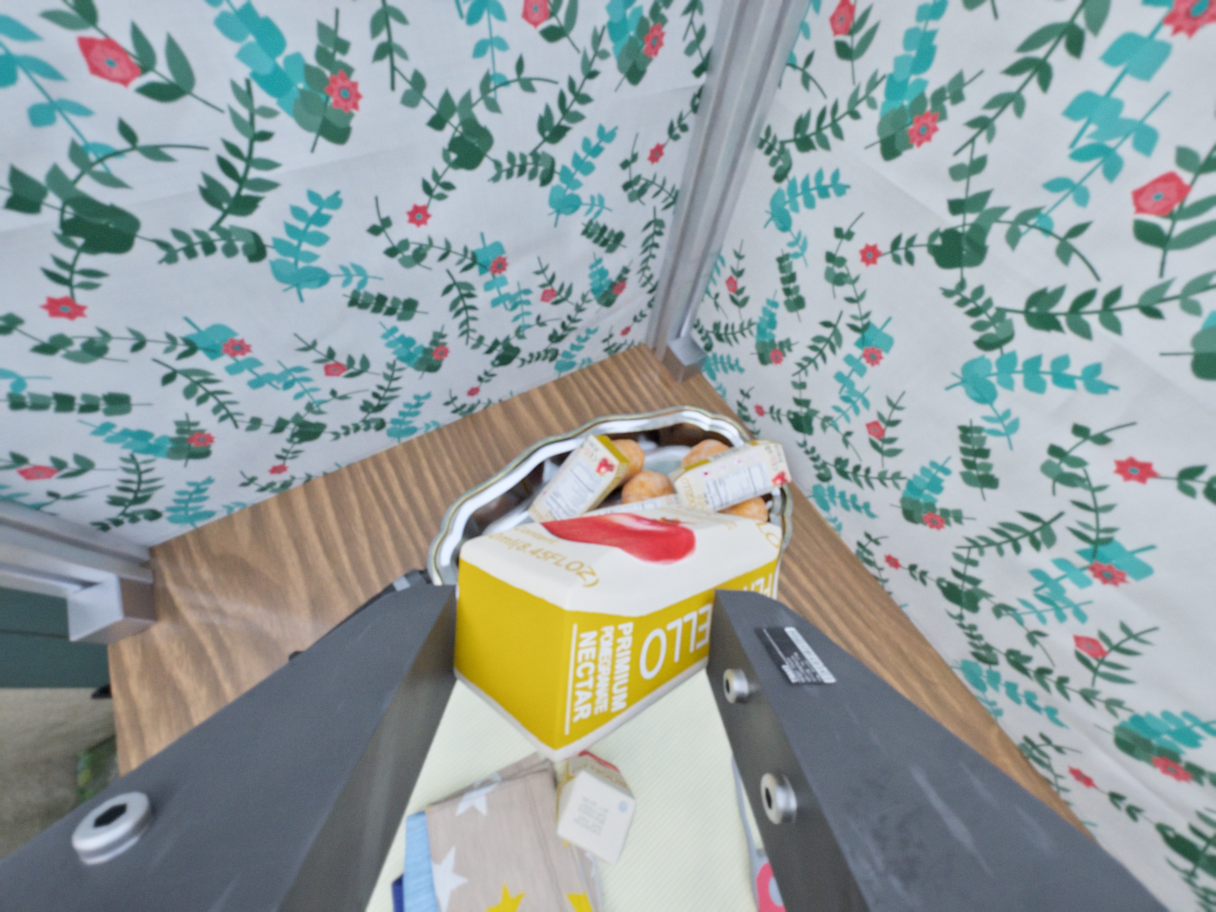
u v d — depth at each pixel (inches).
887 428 14.38
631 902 12.57
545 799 12.93
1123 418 9.36
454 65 9.65
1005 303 10.27
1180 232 7.70
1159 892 13.15
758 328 17.47
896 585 16.98
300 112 8.95
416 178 11.05
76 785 35.70
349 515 17.40
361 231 11.37
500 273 14.70
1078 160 8.36
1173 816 11.90
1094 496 10.38
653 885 12.78
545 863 12.04
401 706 2.93
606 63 11.23
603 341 20.95
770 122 13.36
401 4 8.48
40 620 22.10
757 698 3.07
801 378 16.65
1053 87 8.24
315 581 16.14
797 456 18.71
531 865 11.92
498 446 19.36
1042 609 12.56
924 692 15.90
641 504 15.24
